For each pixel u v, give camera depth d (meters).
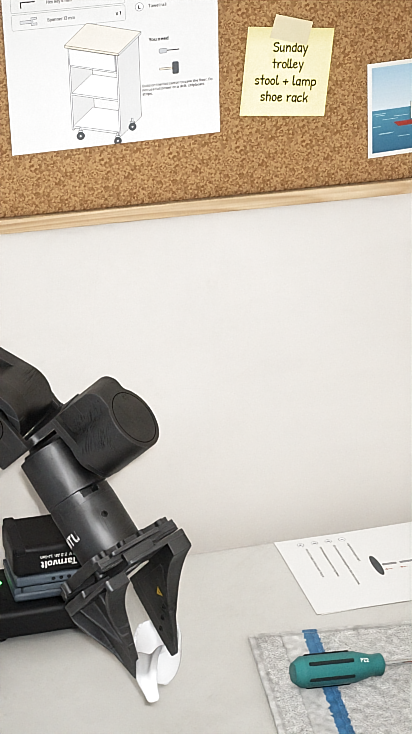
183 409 1.976
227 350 1.961
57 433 1.544
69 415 1.541
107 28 1.765
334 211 1.928
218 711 1.756
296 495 2.063
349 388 2.024
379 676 1.803
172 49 1.793
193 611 1.912
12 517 1.886
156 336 1.929
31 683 1.796
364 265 1.965
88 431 1.534
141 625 1.707
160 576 1.575
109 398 1.531
